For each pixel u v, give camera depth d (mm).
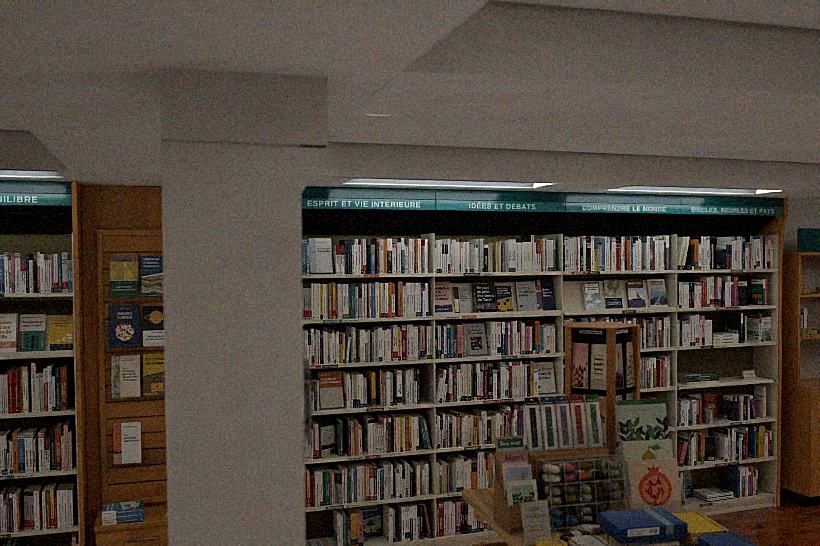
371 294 4669
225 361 1775
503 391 4947
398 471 4741
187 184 1742
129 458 4309
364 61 1690
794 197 5508
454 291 4924
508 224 5064
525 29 1859
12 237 4258
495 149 4263
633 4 1852
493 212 4910
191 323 1750
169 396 1738
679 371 5627
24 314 4168
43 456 4119
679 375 5472
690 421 5432
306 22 1409
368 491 4699
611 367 3173
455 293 4923
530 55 1863
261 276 1797
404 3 1309
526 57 1861
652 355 5435
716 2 1835
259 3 1301
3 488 4163
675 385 5333
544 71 1873
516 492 2880
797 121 2445
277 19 1389
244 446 1792
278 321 1811
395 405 4739
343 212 4640
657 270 5269
